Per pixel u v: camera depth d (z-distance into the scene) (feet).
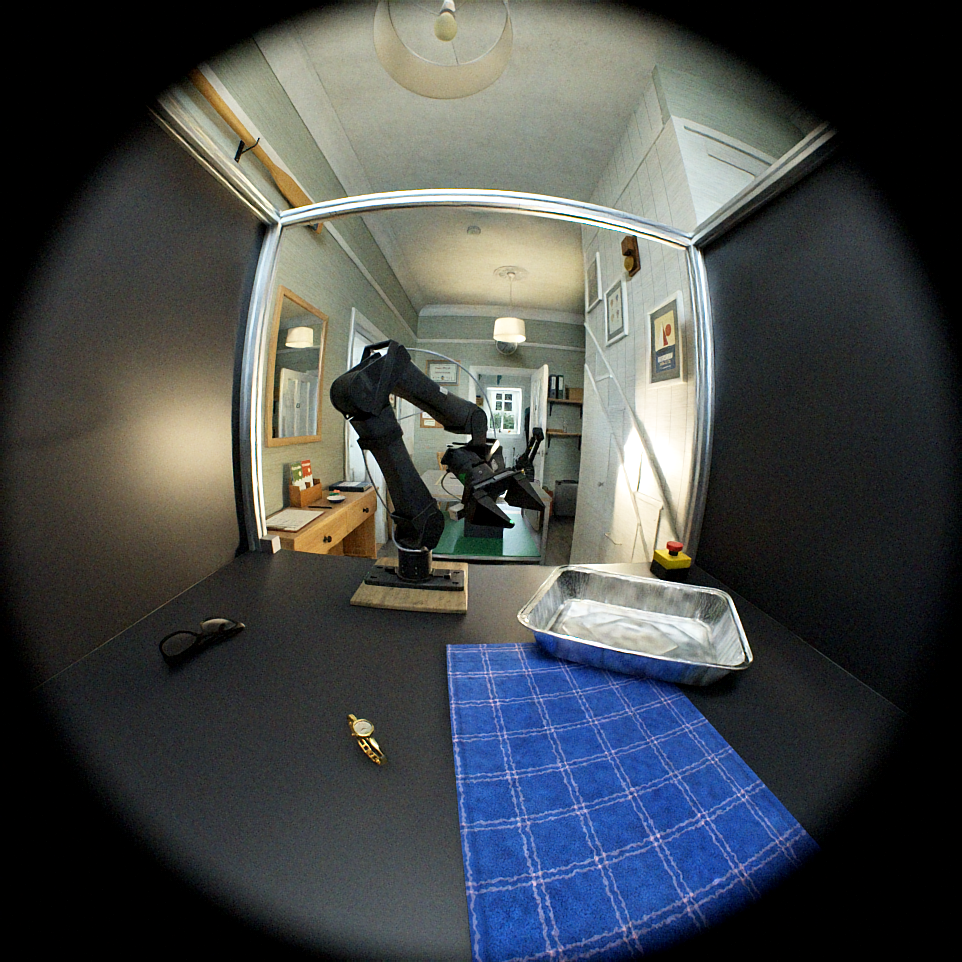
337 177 4.299
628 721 0.882
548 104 2.897
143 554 1.117
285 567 2.027
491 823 0.538
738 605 1.582
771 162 1.993
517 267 9.717
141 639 0.904
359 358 9.718
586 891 0.333
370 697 1.018
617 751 0.755
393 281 9.609
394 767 0.717
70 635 0.614
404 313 11.668
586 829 0.496
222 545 1.866
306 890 0.301
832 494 1.029
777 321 1.304
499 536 9.840
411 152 4.192
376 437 1.557
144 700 0.626
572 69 2.174
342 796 0.576
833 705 0.633
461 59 2.146
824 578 1.025
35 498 0.536
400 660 1.268
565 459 15.399
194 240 1.125
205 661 0.950
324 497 5.645
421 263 9.602
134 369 0.988
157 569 1.212
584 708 0.980
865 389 0.795
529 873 0.392
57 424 0.614
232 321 1.733
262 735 0.708
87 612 0.718
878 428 0.748
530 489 2.011
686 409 3.223
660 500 3.805
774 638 1.170
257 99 1.771
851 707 0.586
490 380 27.113
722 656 1.075
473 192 1.784
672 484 3.555
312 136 3.047
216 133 1.563
